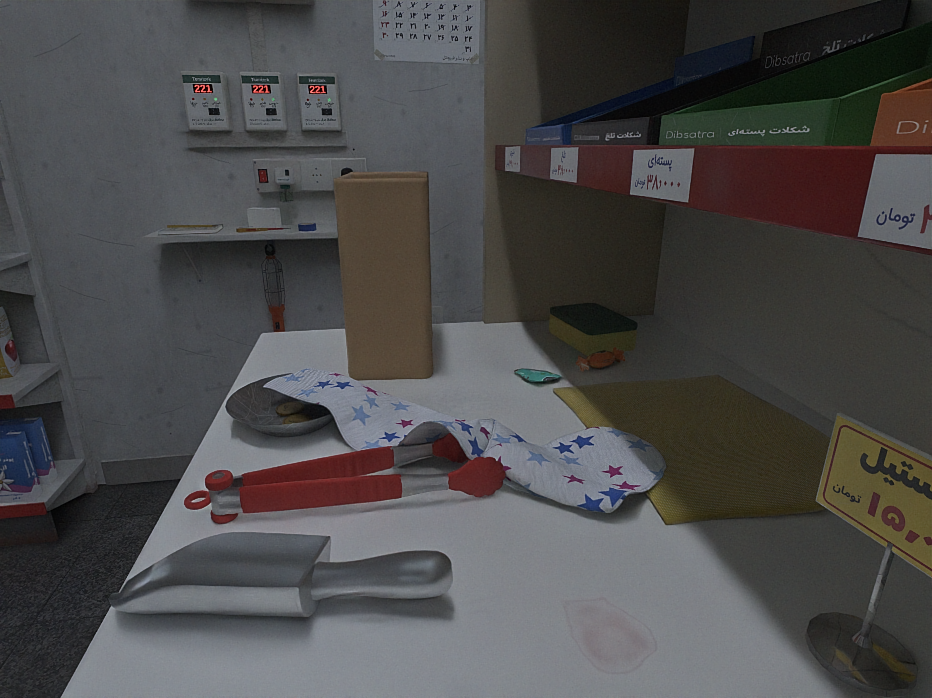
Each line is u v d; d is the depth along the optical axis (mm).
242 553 303
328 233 1561
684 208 666
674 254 694
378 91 1616
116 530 1653
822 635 258
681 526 340
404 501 365
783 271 511
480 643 261
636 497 368
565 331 647
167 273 1690
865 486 241
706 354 615
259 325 1786
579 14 619
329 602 285
